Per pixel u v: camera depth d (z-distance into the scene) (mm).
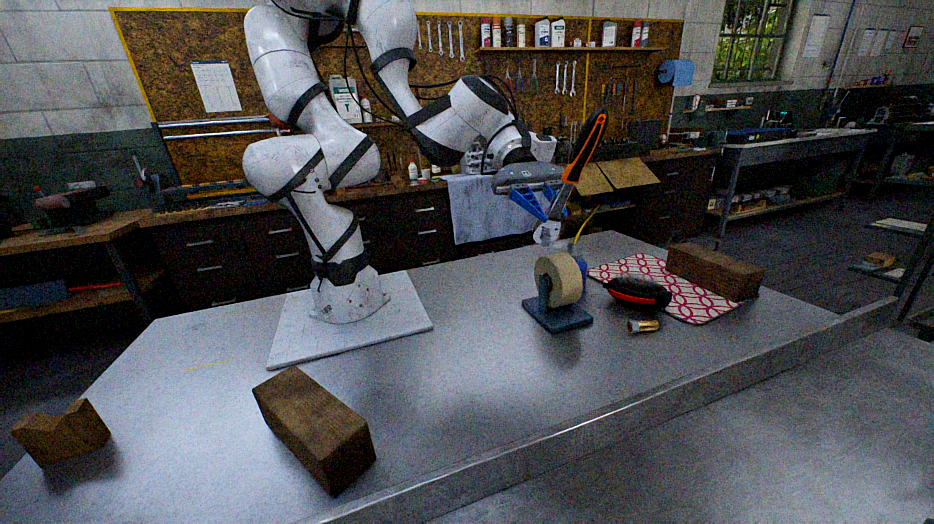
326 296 726
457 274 955
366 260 747
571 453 402
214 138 2261
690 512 347
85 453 474
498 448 365
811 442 408
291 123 649
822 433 418
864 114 4553
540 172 599
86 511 397
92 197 2036
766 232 3424
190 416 528
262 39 597
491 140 627
